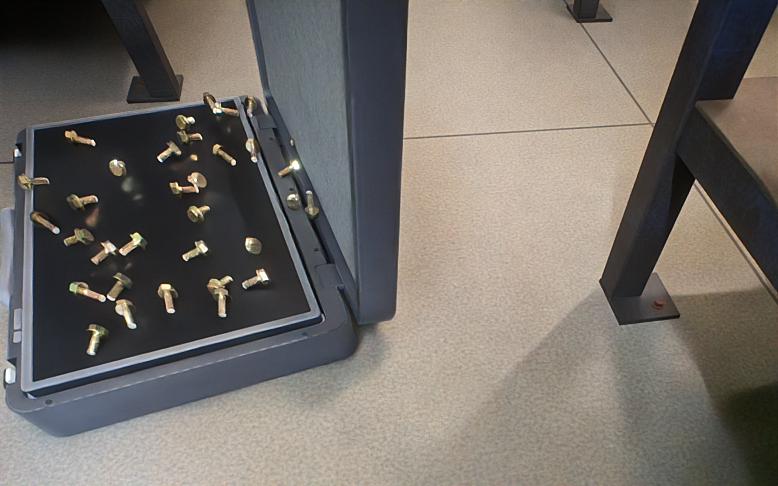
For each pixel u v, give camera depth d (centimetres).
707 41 35.0
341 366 51.2
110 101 74.9
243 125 62.9
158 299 47.3
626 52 91.7
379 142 33.7
